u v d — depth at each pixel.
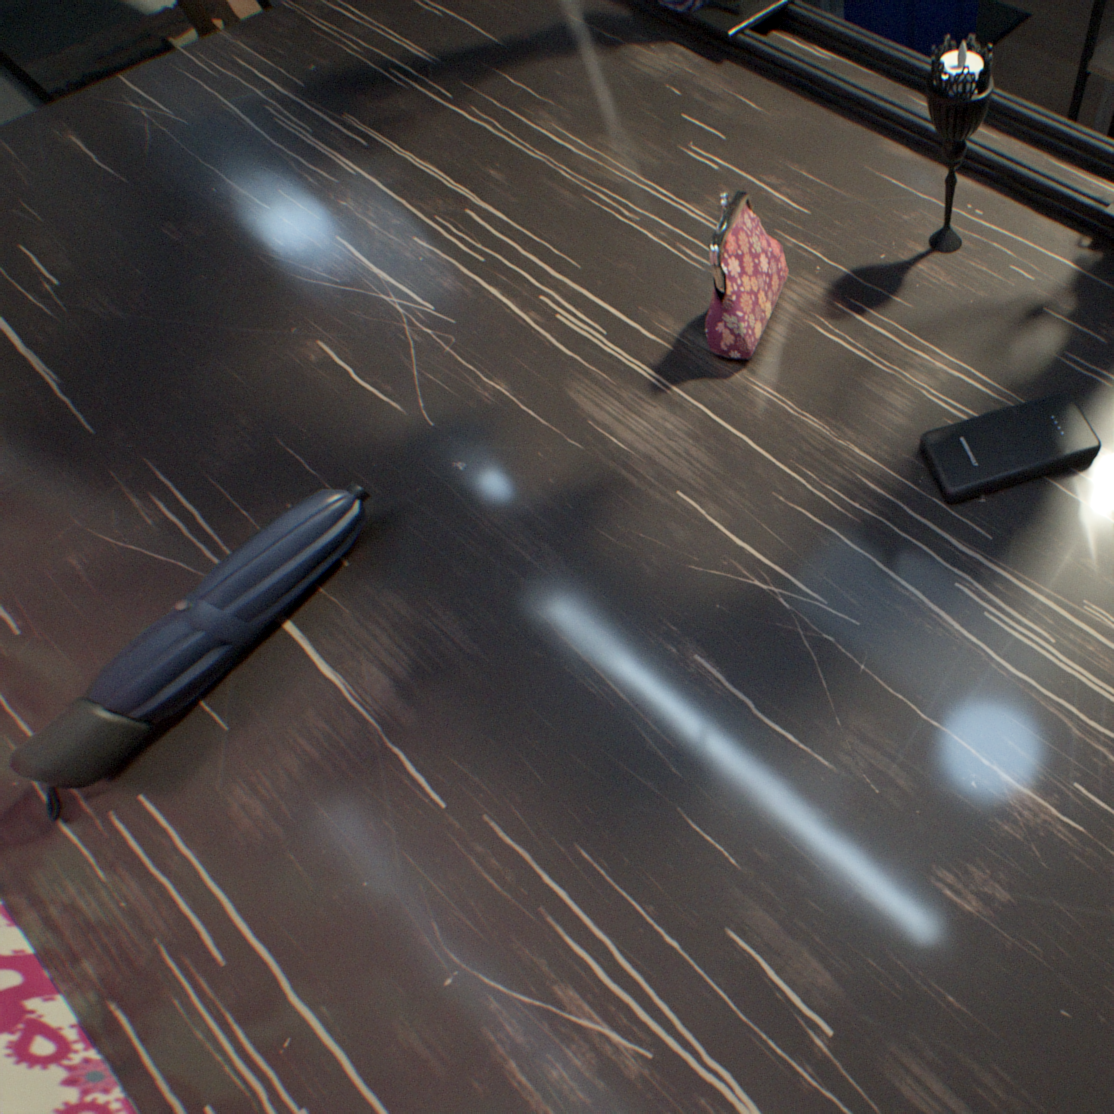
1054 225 0.597
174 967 0.347
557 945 0.352
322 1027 0.336
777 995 0.343
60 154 0.634
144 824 0.377
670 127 0.656
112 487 0.473
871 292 0.560
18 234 0.586
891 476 0.481
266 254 0.576
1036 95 2.024
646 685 0.413
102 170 0.624
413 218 0.597
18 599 0.436
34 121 0.656
